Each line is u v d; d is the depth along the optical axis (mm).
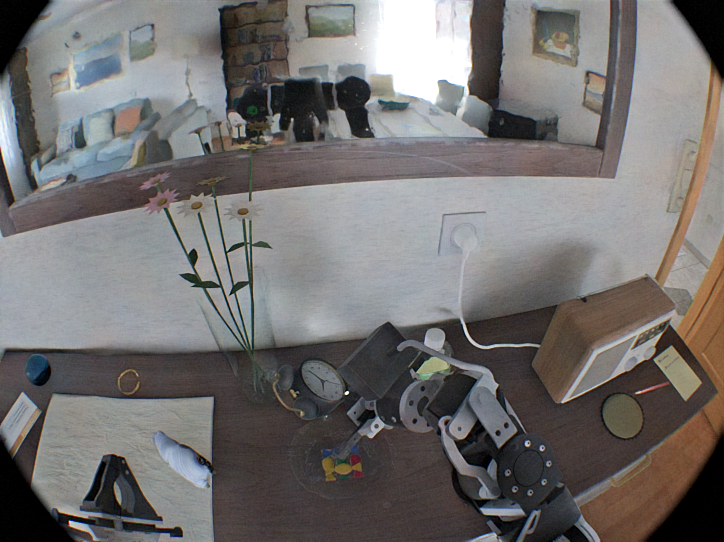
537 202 636
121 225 518
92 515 186
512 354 673
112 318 621
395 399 351
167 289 607
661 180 662
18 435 405
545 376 581
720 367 1073
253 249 593
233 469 477
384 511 430
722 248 1126
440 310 751
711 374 1132
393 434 543
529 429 528
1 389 482
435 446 521
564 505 228
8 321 566
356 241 619
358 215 592
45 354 608
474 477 278
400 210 599
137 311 622
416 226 622
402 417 337
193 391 597
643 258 811
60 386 546
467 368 309
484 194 608
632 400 531
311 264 630
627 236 744
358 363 332
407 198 589
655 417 486
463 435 262
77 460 417
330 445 526
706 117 559
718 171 1948
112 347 665
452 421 268
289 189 545
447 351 689
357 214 590
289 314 687
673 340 642
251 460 494
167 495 414
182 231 549
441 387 310
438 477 474
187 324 661
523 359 660
